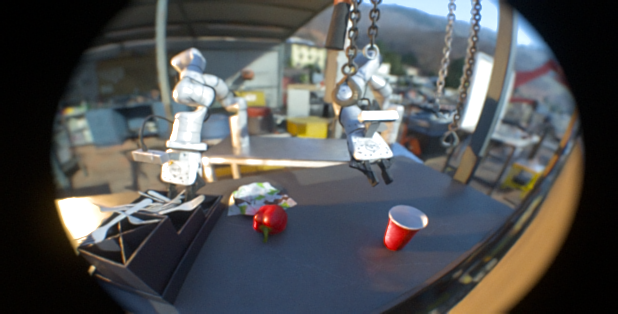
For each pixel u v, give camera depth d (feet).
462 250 1.259
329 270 1.135
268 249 1.275
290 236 1.413
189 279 0.952
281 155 3.315
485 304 0.309
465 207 1.815
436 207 1.824
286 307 0.870
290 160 3.231
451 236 1.419
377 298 0.935
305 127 7.598
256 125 6.924
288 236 1.412
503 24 1.404
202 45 10.600
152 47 9.277
